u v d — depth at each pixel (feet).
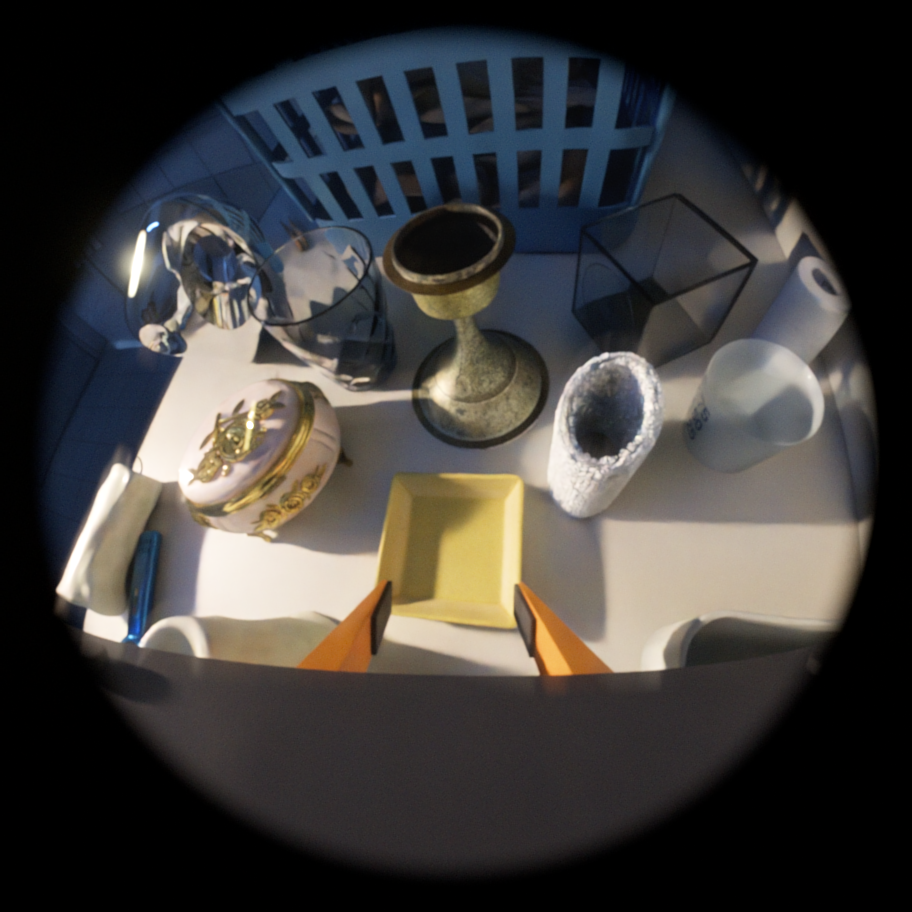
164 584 0.866
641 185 0.803
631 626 0.653
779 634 0.485
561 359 0.903
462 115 0.704
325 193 0.947
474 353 0.751
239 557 0.856
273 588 0.810
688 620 0.481
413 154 0.809
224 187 2.954
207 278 0.816
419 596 0.730
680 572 0.671
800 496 0.673
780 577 0.627
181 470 0.734
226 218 0.746
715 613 0.431
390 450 0.892
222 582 0.839
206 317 0.850
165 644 0.429
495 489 0.765
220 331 0.897
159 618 0.832
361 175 1.012
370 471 0.880
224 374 1.113
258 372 1.084
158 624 0.432
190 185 2.926
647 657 0.573
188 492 0.711
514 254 1.076
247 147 2.598
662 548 0.695
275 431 0.719
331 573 0.800
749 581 0.638
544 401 0.856
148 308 0.785
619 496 0.750
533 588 0.713
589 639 0.659
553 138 0.720
